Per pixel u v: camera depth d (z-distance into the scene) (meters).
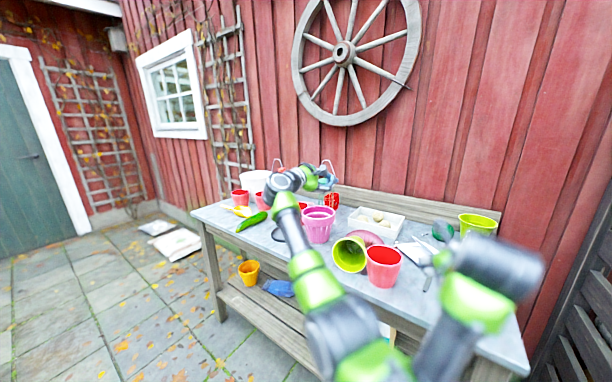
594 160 0.671
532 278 0.237
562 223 0.762
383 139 1.057
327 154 1.253
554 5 0.652
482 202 0.870
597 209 0.684
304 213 0.896
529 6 0.669
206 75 1.746
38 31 2.157
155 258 2.161
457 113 0.844
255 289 1.389
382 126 1.044
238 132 1.692
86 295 1.709
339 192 1.239
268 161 1.569
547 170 0.738
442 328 0.287
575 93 0.660
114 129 2.754
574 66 0.648
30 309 1.586
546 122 0.711
